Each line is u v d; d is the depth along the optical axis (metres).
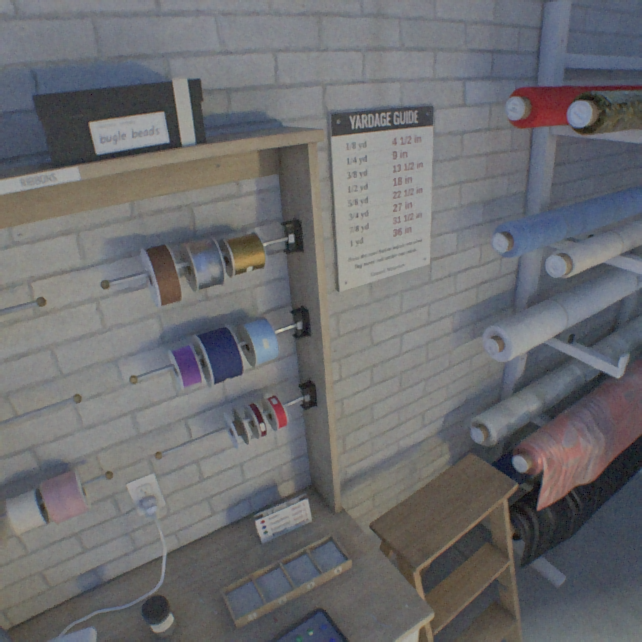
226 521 1.236
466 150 1.218
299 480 1.333
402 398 1.451
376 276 1.189
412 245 1.219
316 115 0.951
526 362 1.810
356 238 1.111
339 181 1.027
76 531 0.992
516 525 1.515
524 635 1.625
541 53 1.224
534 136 1.330
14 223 0.709
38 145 0.702
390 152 1.072
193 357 0.890
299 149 0.845
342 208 1.058
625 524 2.014
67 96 0.590
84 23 0.674
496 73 1.177
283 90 0.893
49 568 0.987
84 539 1.011
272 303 1.064
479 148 1.241
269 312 1.068
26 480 0.887
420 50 1.026
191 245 0.826
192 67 0.786
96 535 1.025
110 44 0.704
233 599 1.033
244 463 1.194
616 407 1.562
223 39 0.795
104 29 0.691
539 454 1.360
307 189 0.864
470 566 1.378
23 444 0.859
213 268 0.827
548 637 1.610
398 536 1.186
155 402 0.990
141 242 0.854
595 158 1.578
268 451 1.225
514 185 1.379
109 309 0.865
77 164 0.628
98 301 0.848
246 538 1.199
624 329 1.947
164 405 1.005
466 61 1.108
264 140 0.758
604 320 2.102
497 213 1.381
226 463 1.161
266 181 0.947
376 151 1.050
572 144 1.472
